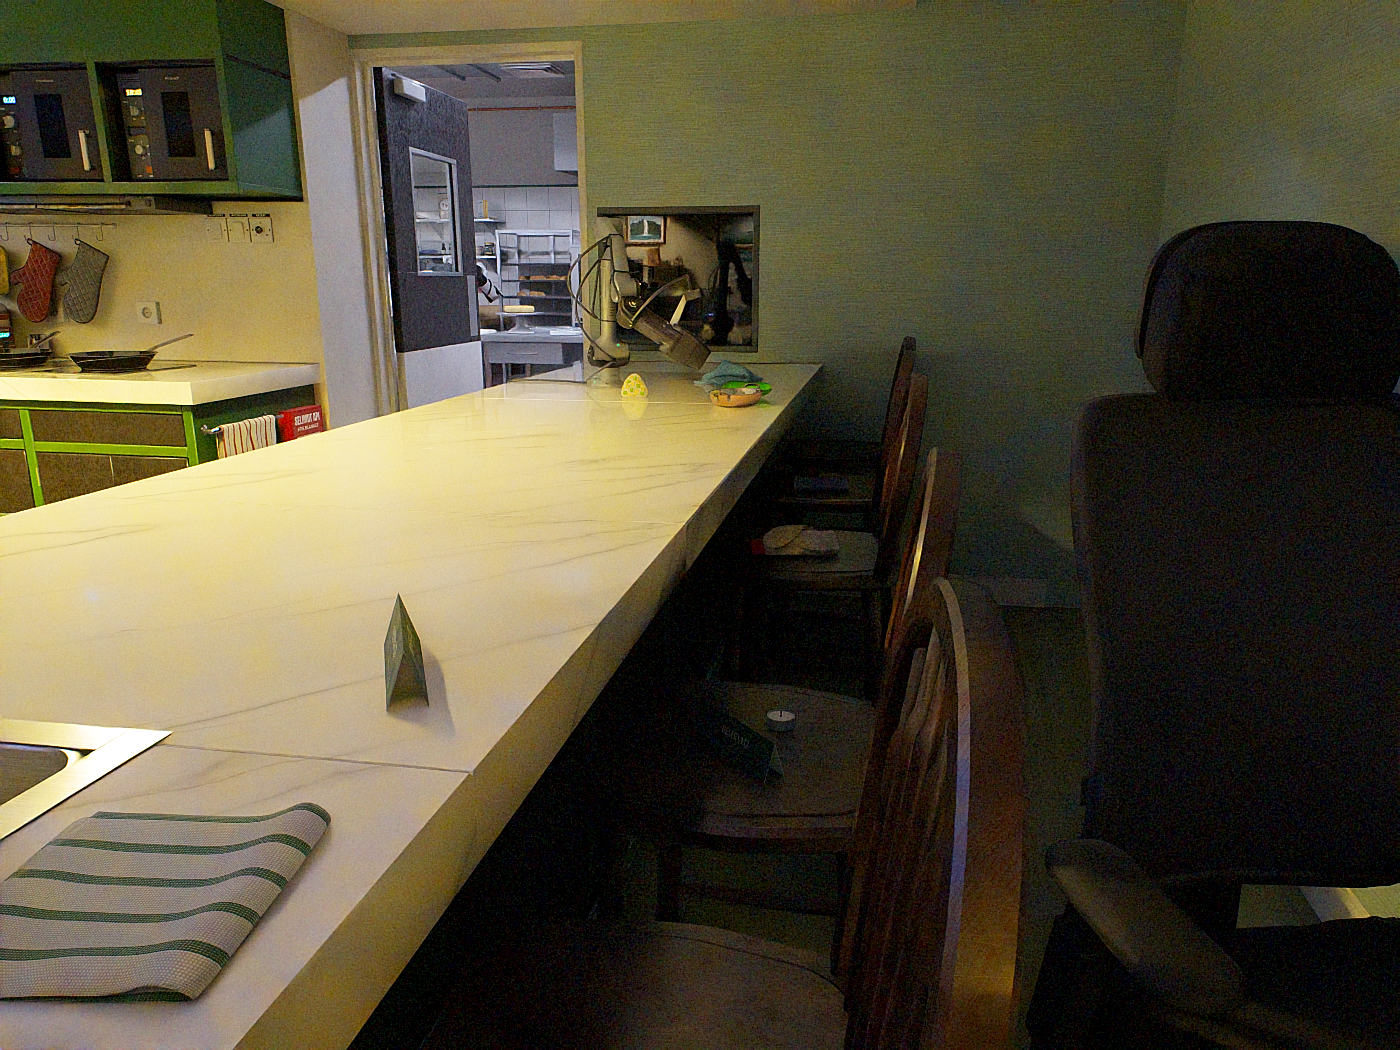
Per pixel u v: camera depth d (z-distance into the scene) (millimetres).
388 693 769
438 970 1124
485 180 8618
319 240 3710
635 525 1318
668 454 1851
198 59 3210
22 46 3303
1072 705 2976
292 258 3699
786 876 2125
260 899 514
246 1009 450
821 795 1186
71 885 531
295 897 529
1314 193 2219
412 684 803
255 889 518
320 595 1028
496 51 3752
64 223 3834
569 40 3698
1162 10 3331
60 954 476
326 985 494
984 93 3485
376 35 3824
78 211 3650
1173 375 1052
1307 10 2322
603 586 1057
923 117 3538
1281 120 2435
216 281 3777
